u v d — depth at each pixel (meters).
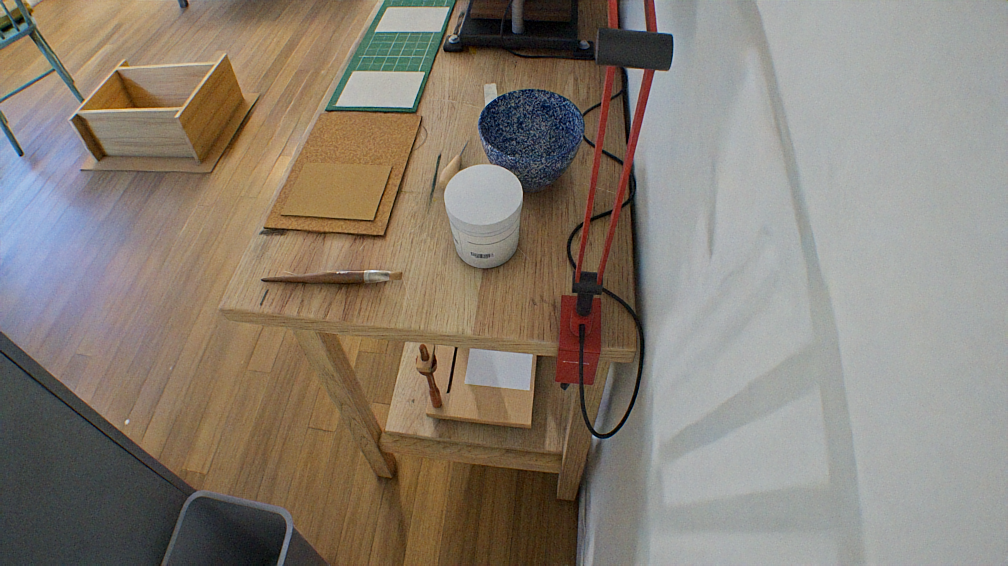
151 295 1.641
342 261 0.692
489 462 1.139
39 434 0.615
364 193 0.758
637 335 0.667
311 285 0.671
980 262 0.118
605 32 0.272
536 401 1.177
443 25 1.049
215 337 1.538
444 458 1.156
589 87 0.907
